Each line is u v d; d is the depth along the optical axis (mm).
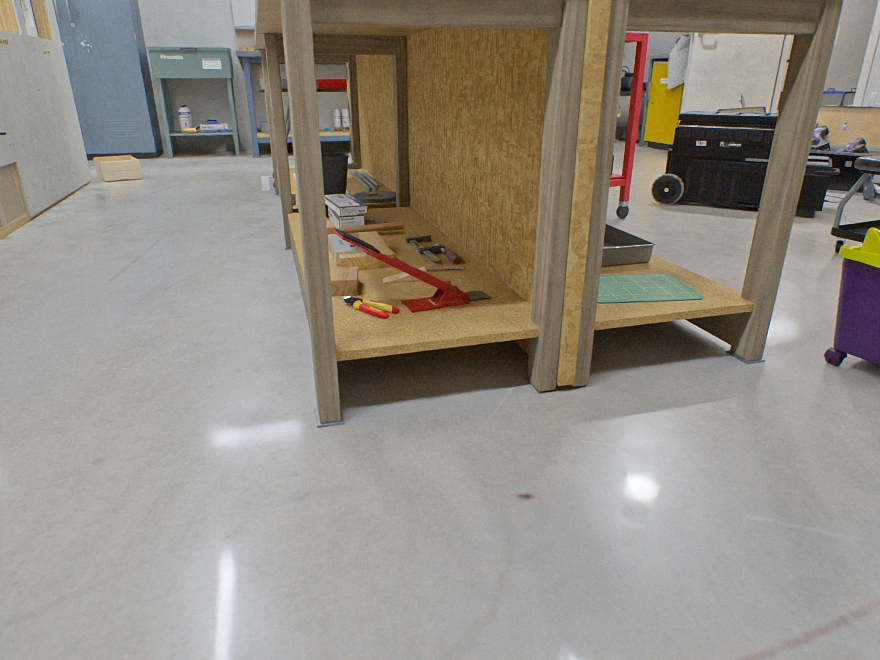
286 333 1735
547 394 1401
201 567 905
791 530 980
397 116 2513
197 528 984
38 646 780
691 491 1073
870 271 1400
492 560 919
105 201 3587
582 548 942
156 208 3396
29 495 1061
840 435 1241
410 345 1281
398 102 2492
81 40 4981
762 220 1456
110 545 948
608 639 790
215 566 907
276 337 1708
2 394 1400
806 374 1496
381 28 2048
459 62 1822
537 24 1101
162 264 2376
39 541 956
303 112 1034
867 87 4452
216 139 5988
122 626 808
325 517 1009
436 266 1802
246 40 5744
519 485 1088
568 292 1308
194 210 3345
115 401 1370
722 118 3237
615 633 798
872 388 1429
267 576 889
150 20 5473
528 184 1438
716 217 3183
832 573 895
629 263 1819
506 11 1077
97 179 4364
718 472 1124
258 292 2067
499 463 1150
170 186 4084
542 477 1110
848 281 1452
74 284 2146
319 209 1102
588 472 1124
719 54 5009
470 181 1841
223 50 5247
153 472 1123
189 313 1882
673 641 787
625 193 3093
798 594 859
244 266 2352
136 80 5193
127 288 2105
